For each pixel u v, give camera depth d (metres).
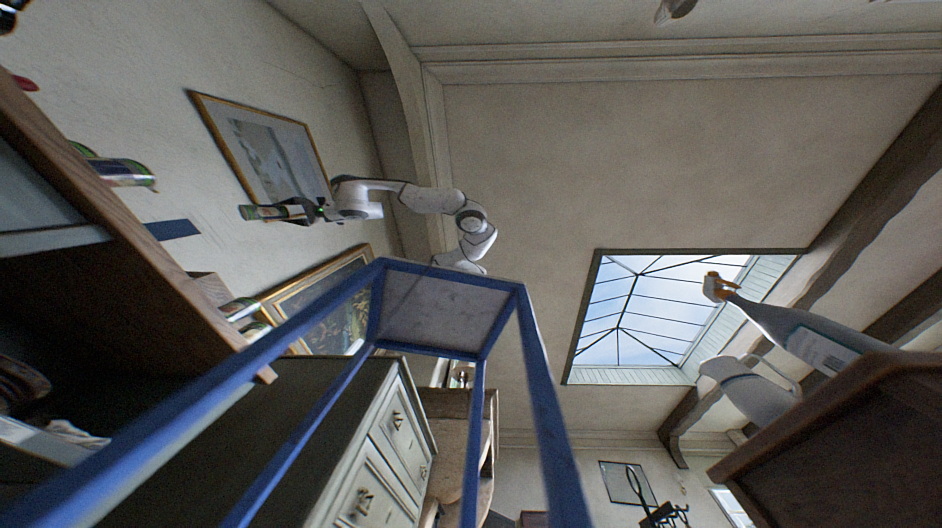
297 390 0.687
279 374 0.744
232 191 0.881
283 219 0.744
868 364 0.247
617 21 1.177
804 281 2.402
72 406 0.493
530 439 4.595
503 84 1.710
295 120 1.140
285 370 0.760
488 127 1.860
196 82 0.777
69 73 0.545
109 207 0.343
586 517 0.176
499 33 1.262
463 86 1.721
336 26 1.187
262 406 0.640
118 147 0.615
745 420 4.331
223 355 0.517
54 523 0.128
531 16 1.132
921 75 1.634
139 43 0.653
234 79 0.891
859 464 0.269
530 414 4.379
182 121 0.741
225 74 0.861
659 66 1.595
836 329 0.313
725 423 4.409
